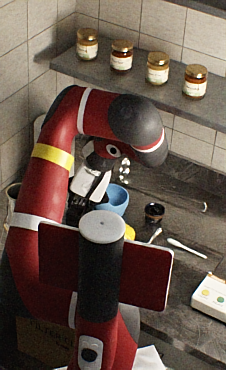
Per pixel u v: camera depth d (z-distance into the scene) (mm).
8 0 1964
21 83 2181
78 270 1315
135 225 2208
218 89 2049
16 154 2311
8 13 1988
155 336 1909
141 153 1701
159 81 2028
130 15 2181
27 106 2260
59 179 1537
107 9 2216
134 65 2132
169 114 2300
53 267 1378
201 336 1877
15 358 2593
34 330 2497
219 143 2251
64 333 2411
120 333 1446
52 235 1328
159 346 1931
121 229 1246
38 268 1476
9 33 2028
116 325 1401
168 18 2112
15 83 2152
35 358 2598
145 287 1342
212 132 2244
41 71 2253
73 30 2325
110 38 2269
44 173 1525
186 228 2209
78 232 1310
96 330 1372
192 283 2027
